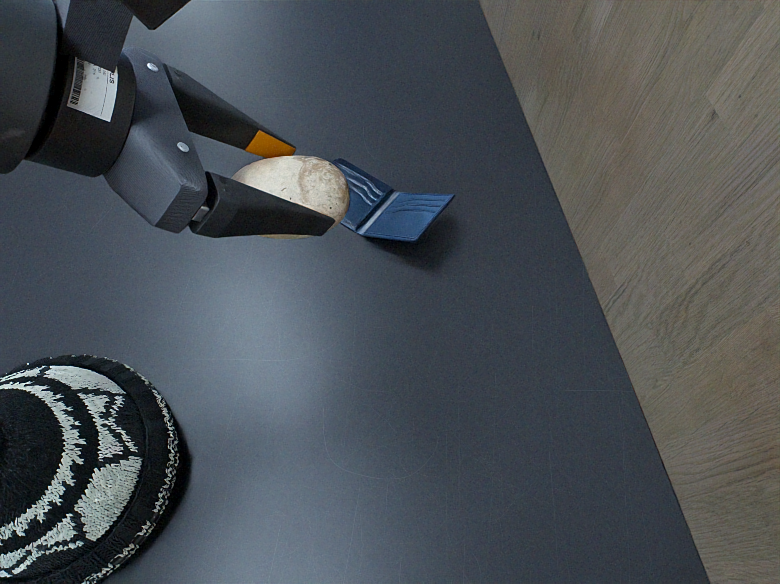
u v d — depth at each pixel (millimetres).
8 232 631
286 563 470
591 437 528
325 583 464
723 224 393
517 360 565
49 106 221
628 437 528
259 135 349
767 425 378
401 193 656
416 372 557
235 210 264
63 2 208
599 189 564
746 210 370
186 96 305
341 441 522
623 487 506
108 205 652
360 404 540
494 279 611
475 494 500
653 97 453
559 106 629
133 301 591
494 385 551
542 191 673
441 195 607
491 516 492
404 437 525
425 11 841
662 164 454
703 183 408
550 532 486
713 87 384
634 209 505
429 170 687
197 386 546
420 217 594
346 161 684
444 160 695
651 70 451
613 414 539
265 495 497
